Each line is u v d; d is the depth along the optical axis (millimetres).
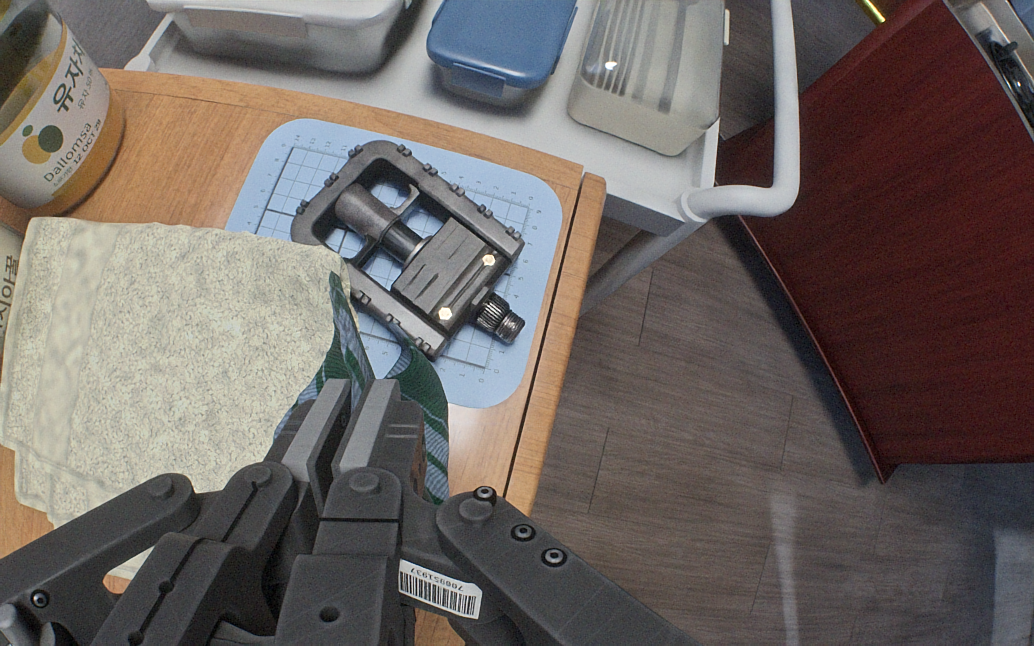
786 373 1215
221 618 58
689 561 1099
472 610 76
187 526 72
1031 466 1454
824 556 1172
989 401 706
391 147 246
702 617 1086
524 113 392
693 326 1179
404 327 235
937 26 460
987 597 1313
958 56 460
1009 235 537
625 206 384
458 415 261
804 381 1224
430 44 323
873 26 1600
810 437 1206
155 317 221
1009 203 512
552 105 398
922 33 489
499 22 339
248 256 227
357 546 68
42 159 176
